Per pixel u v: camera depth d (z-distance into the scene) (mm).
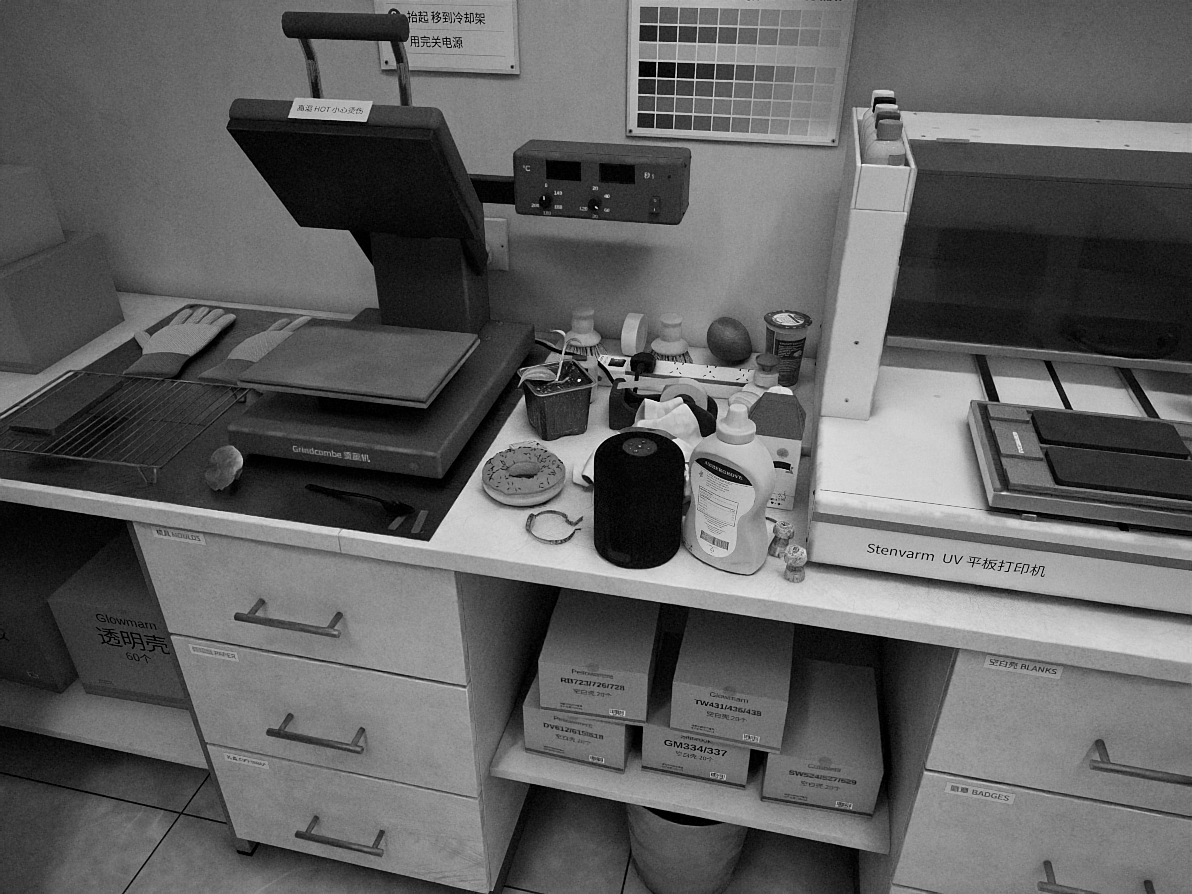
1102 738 957
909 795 1109
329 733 1267
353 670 1185
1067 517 906
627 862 1518
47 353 1422
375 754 1267
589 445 1221
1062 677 929
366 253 1357
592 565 999
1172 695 909
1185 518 860
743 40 1240
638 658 1211
